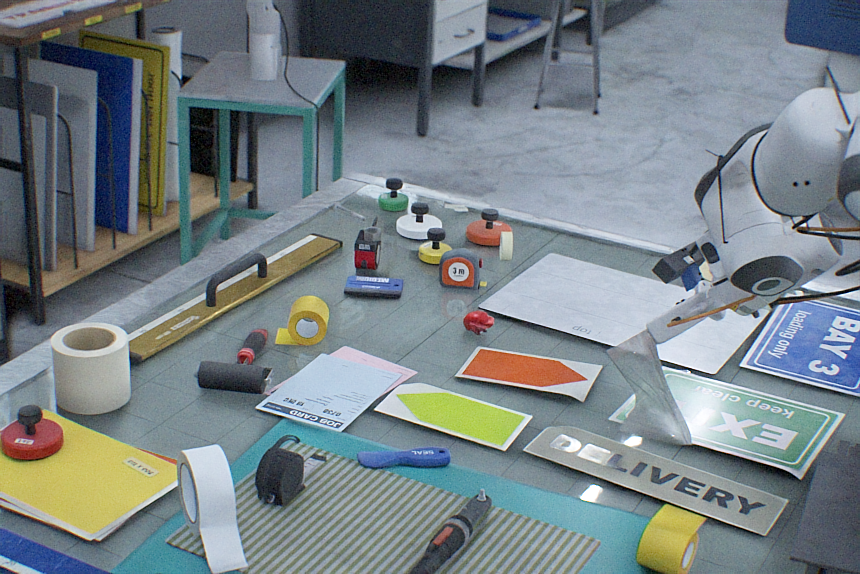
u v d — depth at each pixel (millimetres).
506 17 7413
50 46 4751
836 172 1593
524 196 5595
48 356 2323
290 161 5835
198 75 4335
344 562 1844
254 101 4154
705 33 8115
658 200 5628
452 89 6854
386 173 5758
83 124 4527
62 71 4516
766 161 1647
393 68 7135
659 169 5959
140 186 4965
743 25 8346
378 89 6798
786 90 7144
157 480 1993
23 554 1802
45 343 2364
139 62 4597
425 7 5955
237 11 5893
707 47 7830
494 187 5670
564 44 7720
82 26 4222
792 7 5316
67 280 4456
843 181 1501
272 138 6085
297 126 6245
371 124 6315
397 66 7171
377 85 6857
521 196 5594
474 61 6540
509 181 5740
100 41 4885
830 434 2183
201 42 5724
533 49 7593
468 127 6339
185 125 4217
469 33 6224
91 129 4521
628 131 6401
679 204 5599
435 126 6330
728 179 1867
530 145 6157
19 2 4374
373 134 6192
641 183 5794
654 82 7140
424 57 6042
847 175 1495
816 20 5290
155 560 1831
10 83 4373
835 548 1842
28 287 4383
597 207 5526
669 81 7171
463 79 7016
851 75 5355
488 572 1839
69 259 4588
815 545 1847
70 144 4351
